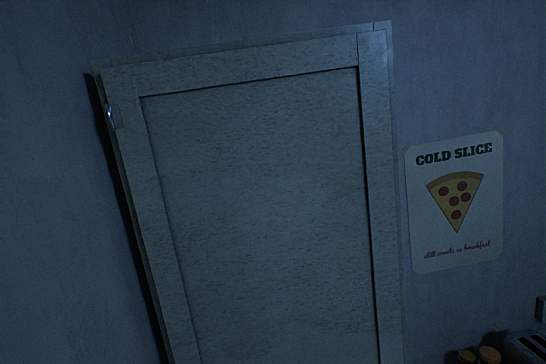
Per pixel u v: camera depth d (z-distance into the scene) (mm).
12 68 397
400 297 686
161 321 651
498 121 1065
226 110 556
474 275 1194
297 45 535
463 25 985
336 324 674
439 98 1031
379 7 953
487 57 1014
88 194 527
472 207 1126
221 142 568
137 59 537
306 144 582
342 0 940
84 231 498
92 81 604
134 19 906
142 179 563
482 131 1068
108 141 631
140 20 907
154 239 590
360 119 580
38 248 393
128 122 540
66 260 443
